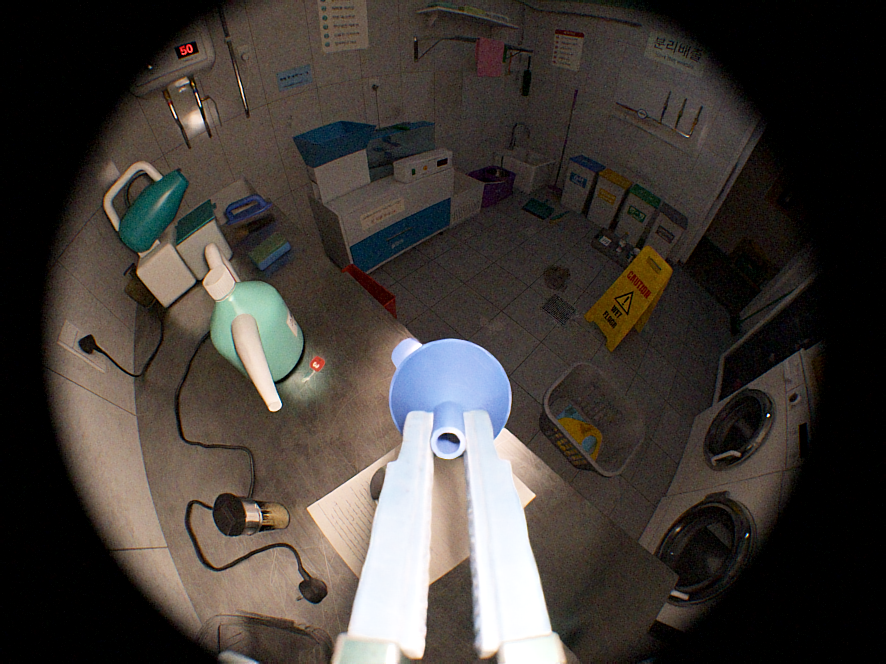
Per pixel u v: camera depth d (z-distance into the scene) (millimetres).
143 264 390
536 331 1545
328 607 211
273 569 233
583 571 235
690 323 1587
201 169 890
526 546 52
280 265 562
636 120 1472
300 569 227
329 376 411
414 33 1050
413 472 82
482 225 2124
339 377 411
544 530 279
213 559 219
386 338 451
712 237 2366
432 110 1645
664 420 1183
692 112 1036
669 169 1534
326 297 503
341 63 988
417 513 67
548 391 1054
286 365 394
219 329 303
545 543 268
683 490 809
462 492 317
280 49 720
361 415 377
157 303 480
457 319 1592
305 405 382
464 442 93
